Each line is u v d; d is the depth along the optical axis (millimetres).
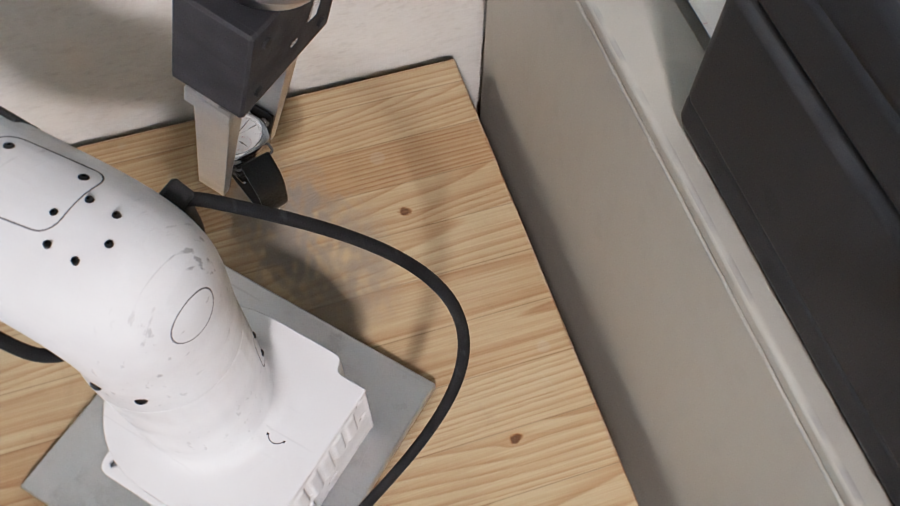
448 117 724
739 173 398
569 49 543
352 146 709
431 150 708
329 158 703
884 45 283
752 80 366
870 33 288
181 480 494
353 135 714
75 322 336
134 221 341
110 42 641
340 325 631
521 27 628
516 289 647
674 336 501
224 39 393
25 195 342
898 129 288
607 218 558
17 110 671
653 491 619
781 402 396
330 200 683
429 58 768
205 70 420
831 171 329
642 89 463
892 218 306
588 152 560
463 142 712
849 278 337
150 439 468
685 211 441
